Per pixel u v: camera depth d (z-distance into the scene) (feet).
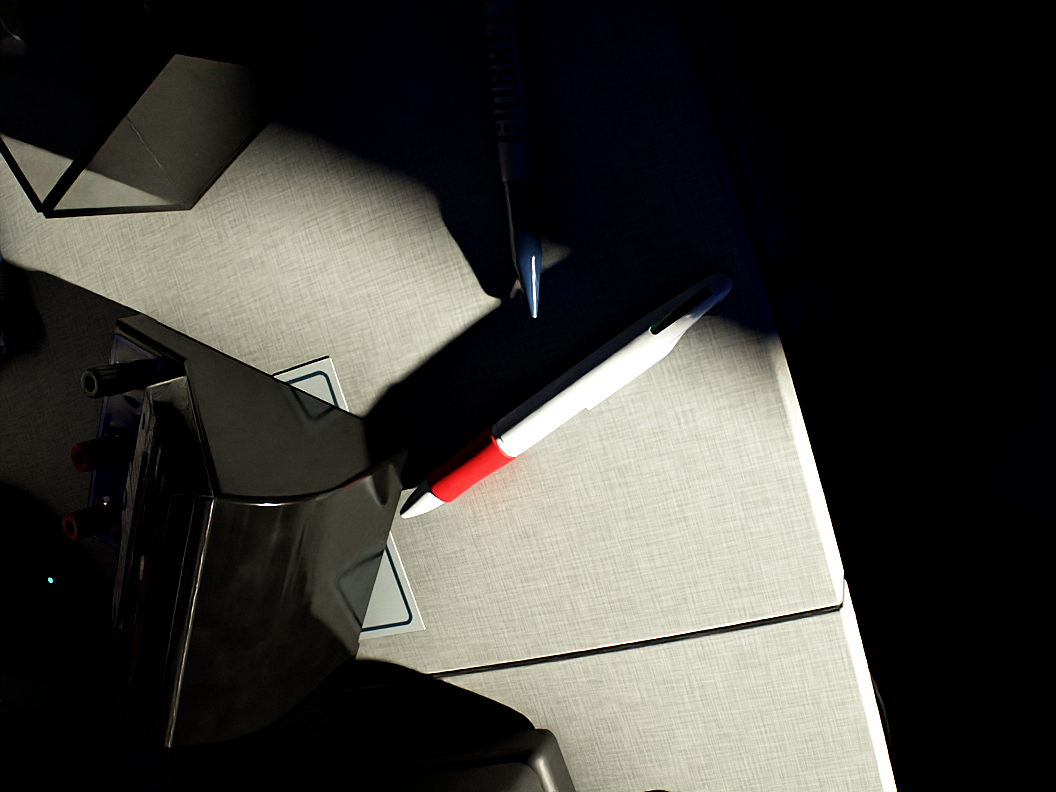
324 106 1.059
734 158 2.257
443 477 1.056
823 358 2.238
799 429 0.980
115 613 1.065
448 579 1.131
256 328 1.151
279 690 0.998
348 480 0.958
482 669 1.146
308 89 1.061
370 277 1.083
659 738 1.081
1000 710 3.583
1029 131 3.138
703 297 0.913
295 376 1.144
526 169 0.969
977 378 3.377
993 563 3.486
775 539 0.986
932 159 3.276
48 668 1.364
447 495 1.062
